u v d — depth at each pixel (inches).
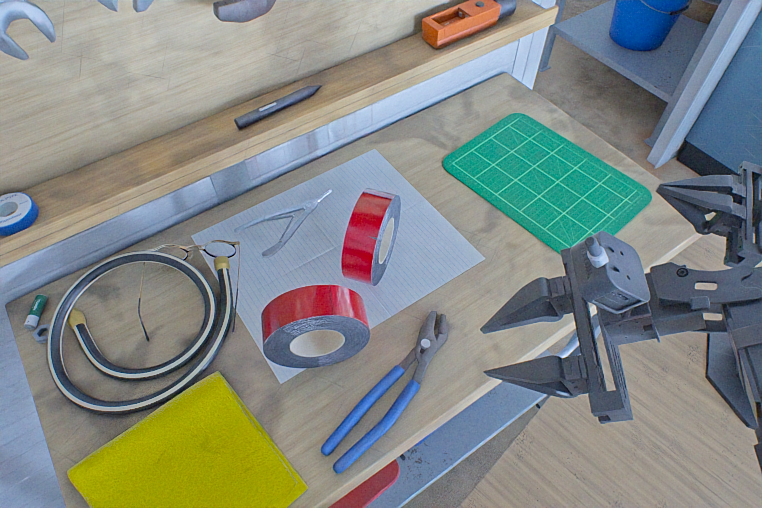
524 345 28.29
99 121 25.28
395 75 29.73
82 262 31.69
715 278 15.57
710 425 30.69
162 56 24.94
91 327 29.15
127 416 26.14
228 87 28.10
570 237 32.53
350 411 26.21
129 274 31.27
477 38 31.90
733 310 15.06
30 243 23.47
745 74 70.41
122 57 23.91
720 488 28.64
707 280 15.66
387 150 37.52
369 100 29.77
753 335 13.63
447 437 50.26
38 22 19.21
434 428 26.80
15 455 40.10
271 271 31.28
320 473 24.46
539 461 29.56
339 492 24.28
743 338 13.75
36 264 29.94
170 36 24.53
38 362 27.92
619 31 87.00
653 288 16.91
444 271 31.19
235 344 28.46
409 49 32.23
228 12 23.11
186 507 23.42
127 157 26.69
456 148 37.59
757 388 13.08
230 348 28.32
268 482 23.97
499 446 58.18
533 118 39.49
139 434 24.53
